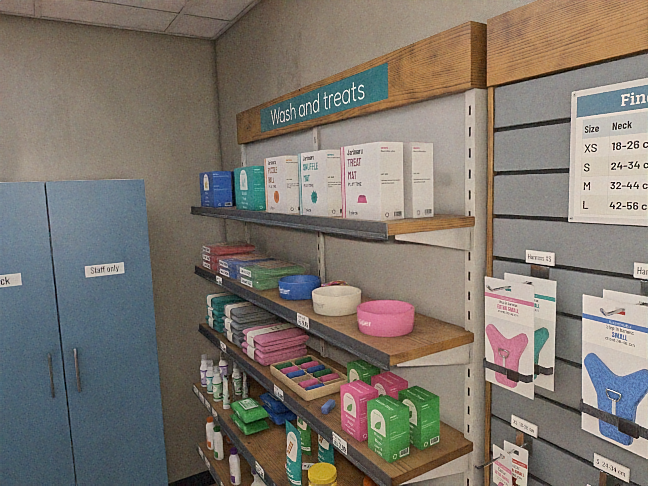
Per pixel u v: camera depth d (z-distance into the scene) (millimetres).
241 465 2192
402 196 1113
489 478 1198
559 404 1026
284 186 1478
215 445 2231
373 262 1527
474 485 1222
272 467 1631
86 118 2429
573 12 902
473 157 1122
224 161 2770
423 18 1301
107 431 2171
